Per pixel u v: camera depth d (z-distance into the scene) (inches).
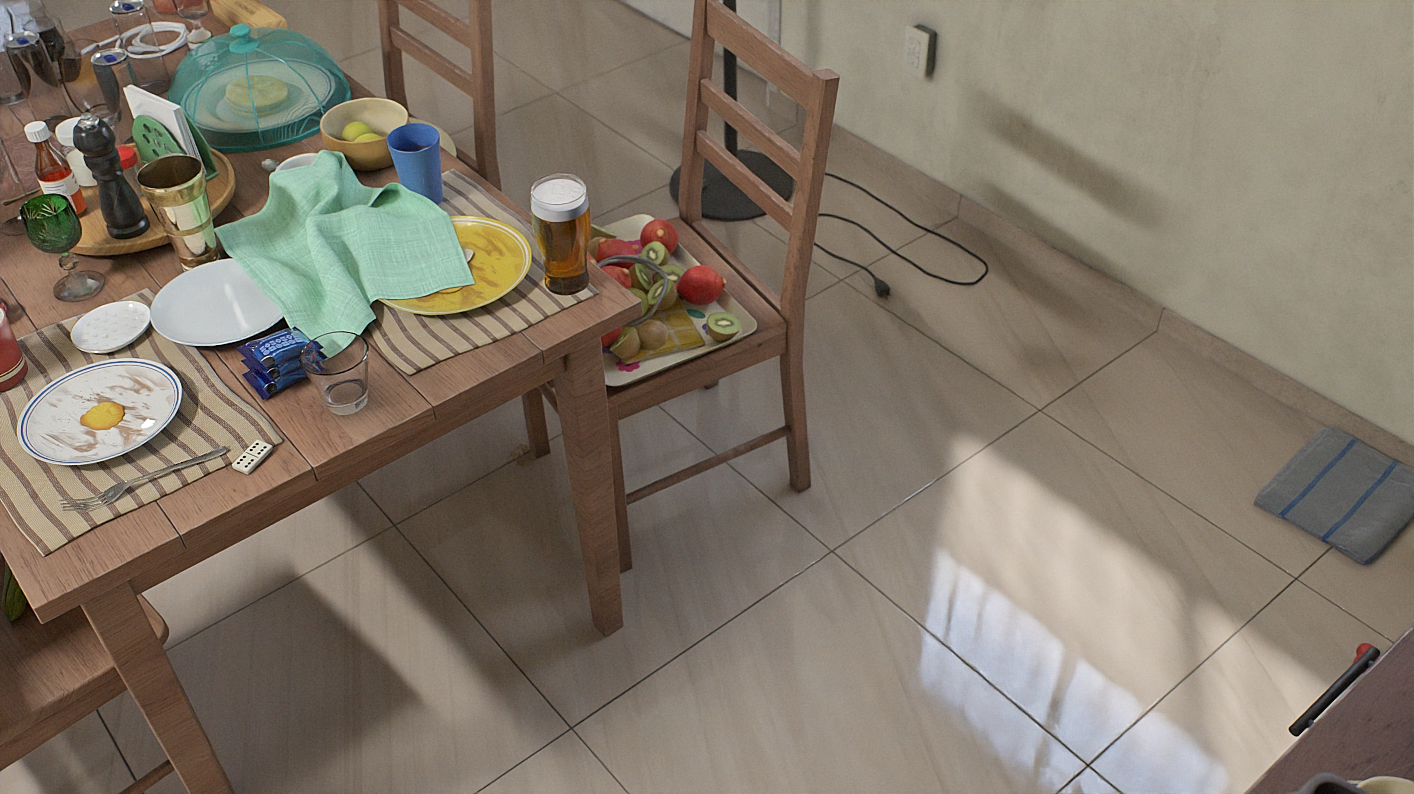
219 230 75.95
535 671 88.90
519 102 147.33
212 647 90.97
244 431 64.10
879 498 100.36
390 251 74.40
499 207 78.43
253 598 94.19
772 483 101.79
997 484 101.21
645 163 137.13
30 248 76.43
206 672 89.39
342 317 69.75
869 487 101.25
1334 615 91.09
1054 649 89.40
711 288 88.07
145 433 63.61
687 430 106.53
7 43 83.08
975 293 119.32
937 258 123.48
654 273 92.75
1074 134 112.62
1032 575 94.33
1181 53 100.60
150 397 65.78
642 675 88.47
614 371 84.91
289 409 65.43
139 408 65.23
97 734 85.86
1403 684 46.77
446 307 70.70
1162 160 106.54
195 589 94.94
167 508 60.48
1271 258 102.50
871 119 132.79
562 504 100.54
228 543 64.31
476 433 106.71
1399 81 88.17
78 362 68.41
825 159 81.20
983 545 96.56
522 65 153.89
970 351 113.20
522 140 141.14
